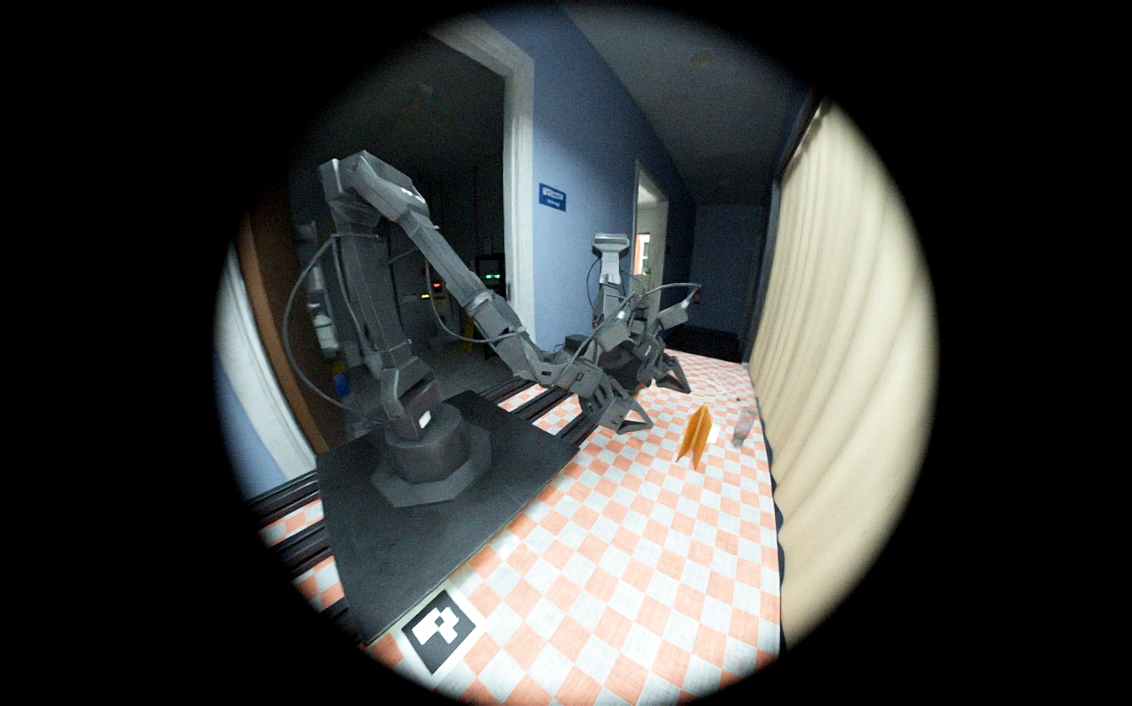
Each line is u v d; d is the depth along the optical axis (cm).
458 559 21.0
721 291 432.7
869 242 19.4
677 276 366.5
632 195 179.1
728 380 78.3
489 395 58.6
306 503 25.6
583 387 31.5
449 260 23.4
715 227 402.0
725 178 268.7
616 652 15.7
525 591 21.5
